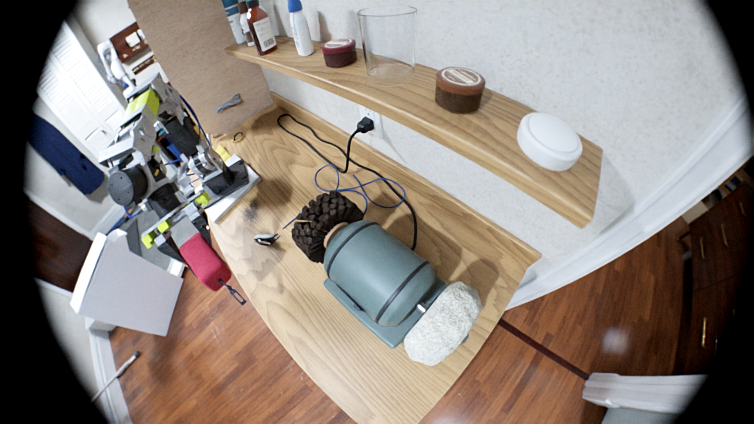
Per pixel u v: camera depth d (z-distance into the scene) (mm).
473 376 945
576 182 191
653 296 971
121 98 1156
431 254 506
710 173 110
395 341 374
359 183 627
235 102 807
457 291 289
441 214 566
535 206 370
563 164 190
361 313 409
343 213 386
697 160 117
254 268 495
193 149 481
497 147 222
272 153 734
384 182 633
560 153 186
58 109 634
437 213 568
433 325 255
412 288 289
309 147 736
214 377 902
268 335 1108
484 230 500
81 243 1120
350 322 424
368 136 615
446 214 565
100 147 1072
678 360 632
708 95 88
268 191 636
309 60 388
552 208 196
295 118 846
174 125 414
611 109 186
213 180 573
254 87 854
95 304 560
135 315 807
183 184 1623
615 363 798
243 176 645
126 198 212
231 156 734
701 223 894
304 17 347
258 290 462
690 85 100
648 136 164
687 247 1102
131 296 812
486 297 437
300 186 640
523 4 184
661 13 88
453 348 246
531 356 960
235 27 532
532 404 789
